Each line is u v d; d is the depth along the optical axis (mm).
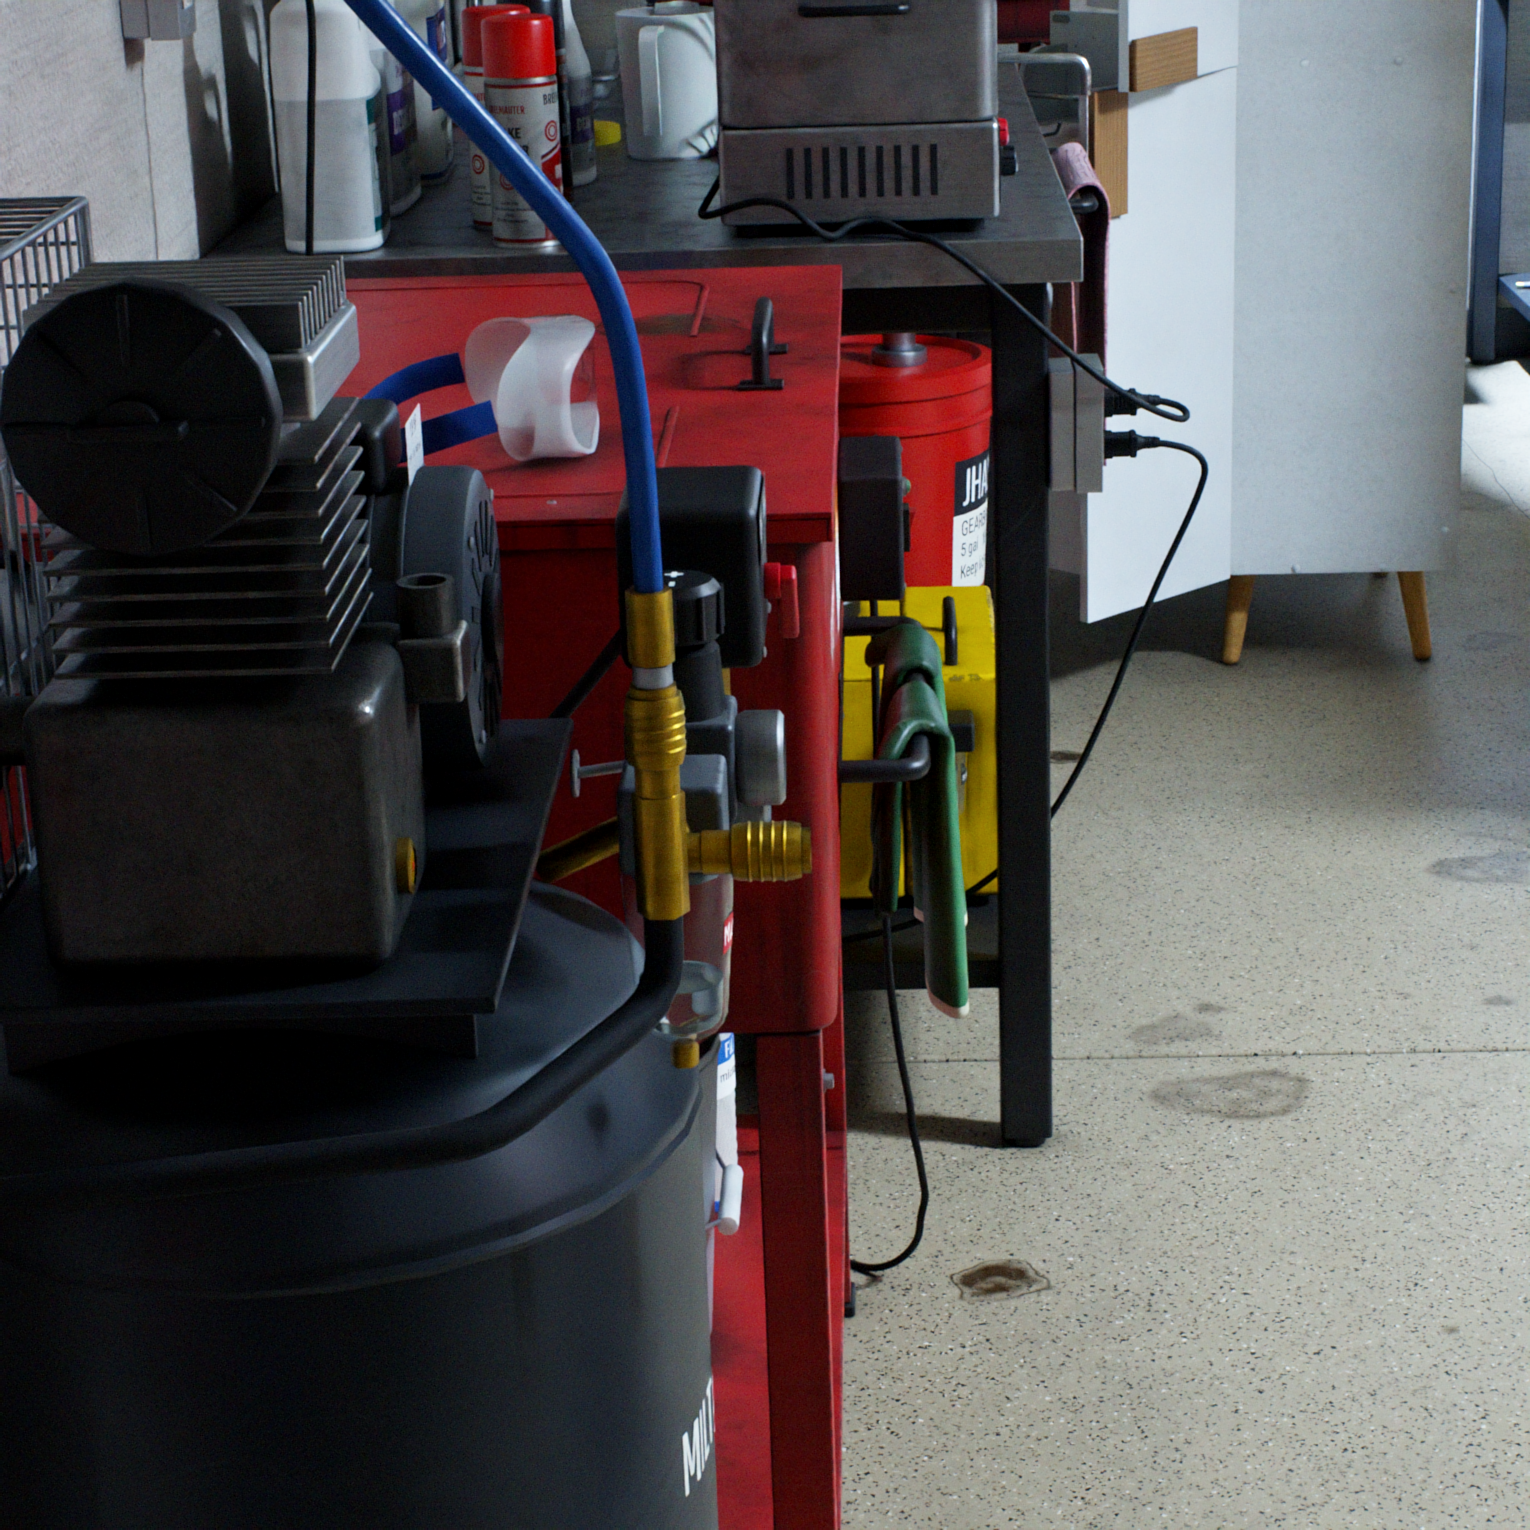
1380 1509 2518
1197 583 4486
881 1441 2641
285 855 1336
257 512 1297
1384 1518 2505
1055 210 2981
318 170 2862
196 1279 1375
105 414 1213
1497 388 6349
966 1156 3143
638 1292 1477
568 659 1865
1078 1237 2972
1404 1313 2815
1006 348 2899
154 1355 1390
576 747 1882
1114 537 4343
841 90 2840
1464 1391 2685
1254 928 3683
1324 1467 2579
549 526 1834
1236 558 4536
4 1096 1420
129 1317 1388
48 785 1330
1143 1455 2606
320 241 2882
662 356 2265
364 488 1518
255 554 1320
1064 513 4363
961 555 4118
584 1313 1446
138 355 1216
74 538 1311
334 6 2818
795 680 1865
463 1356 1409
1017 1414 2674
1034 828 3046
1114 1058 3361
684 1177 1511
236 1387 1389
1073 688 4575
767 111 2848
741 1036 3440
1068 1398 2696
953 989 2232
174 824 1333
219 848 1336
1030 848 3052
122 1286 1381
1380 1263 2904
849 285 2855
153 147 2739
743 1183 2697
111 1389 1404
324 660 1326
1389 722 4379
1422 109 4325
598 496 1880
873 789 2347
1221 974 3557
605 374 2213
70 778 1328
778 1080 1949
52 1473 1437
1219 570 4514
